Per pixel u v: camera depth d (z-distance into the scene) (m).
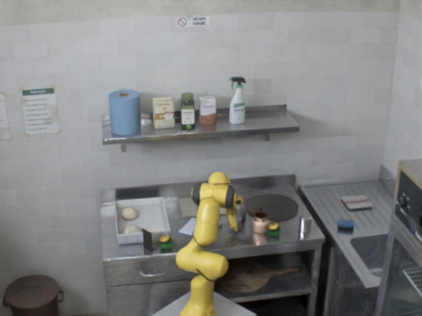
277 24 3.495
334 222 3.541
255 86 3.634
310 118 3.787
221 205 2.868
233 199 2.857
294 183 3.964
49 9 3.228
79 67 3.396
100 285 4.033
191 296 2.906
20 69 3.337
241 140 3.767
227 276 3.690
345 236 3.397
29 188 3.650
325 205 3.732
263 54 3.558
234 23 3.449
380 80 3.762
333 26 3.558
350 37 3.606
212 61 3.522
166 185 3.783
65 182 3.676
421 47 3.361
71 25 3.289
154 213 3.632
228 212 3.384
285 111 3.714
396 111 3.764
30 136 3.513
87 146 3.604
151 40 3.406
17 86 3.375
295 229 3.475
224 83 3.592
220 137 3.733
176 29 3.405
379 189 3.922
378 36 3.634
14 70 3.333
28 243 3.806
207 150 3.754
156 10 3.339
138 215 3.610
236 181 3.858
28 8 3.204
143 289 3.345
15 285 3.707
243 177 3.871
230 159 3.808
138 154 3.685
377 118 3.873
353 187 3.951
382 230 3.448
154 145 3.678
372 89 3.779
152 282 3.336
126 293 3.337
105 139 3.320
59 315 4.081
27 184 3.636
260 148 3.813
